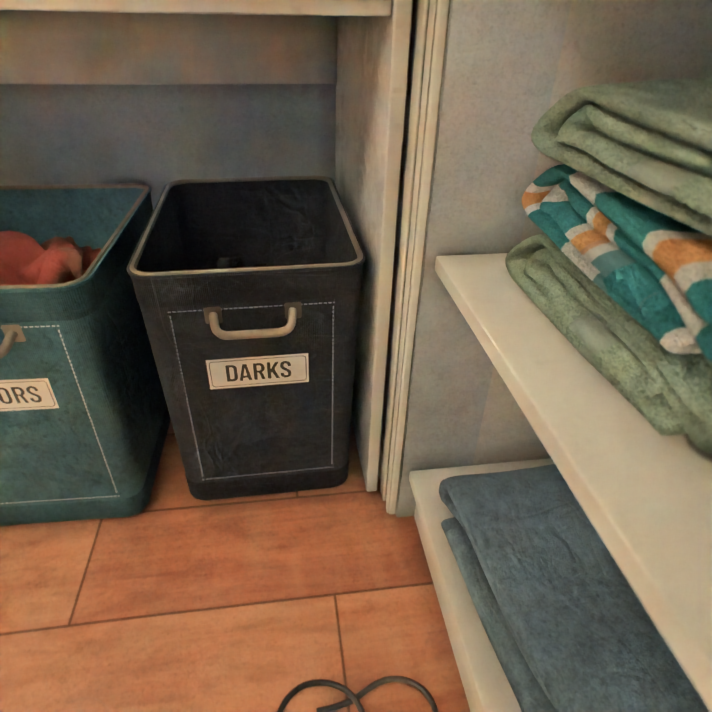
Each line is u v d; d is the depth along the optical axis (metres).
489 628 0.612
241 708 0.670
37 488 0.846
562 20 0.517
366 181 0.770
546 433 0.392
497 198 0.612
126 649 0.729
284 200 1.065
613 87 0.428
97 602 0.784
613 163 0.402
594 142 0.432
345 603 0.787
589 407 0.406
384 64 0.606
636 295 0.369
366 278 0.822
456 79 0.535
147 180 1.126
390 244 0.693
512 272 0.587
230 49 0.975
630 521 0.318
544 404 0.409
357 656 0.724
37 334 0.682
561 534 0.661
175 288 0.689
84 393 0.745
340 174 1.059
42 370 0.715
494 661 0.608
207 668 0.709
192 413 0.818
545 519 0.678
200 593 0.797
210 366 0.770
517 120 0.565
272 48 0.983
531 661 0.529
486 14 0.506
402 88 0.589
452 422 0.806
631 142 0.397
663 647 0.519
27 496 0.855
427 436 0.816
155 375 0.998
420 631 0.754
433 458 0.846
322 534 0.888
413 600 0.792
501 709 0.567
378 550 0.863
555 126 0.503
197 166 1.124
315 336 0.767
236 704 0.674
